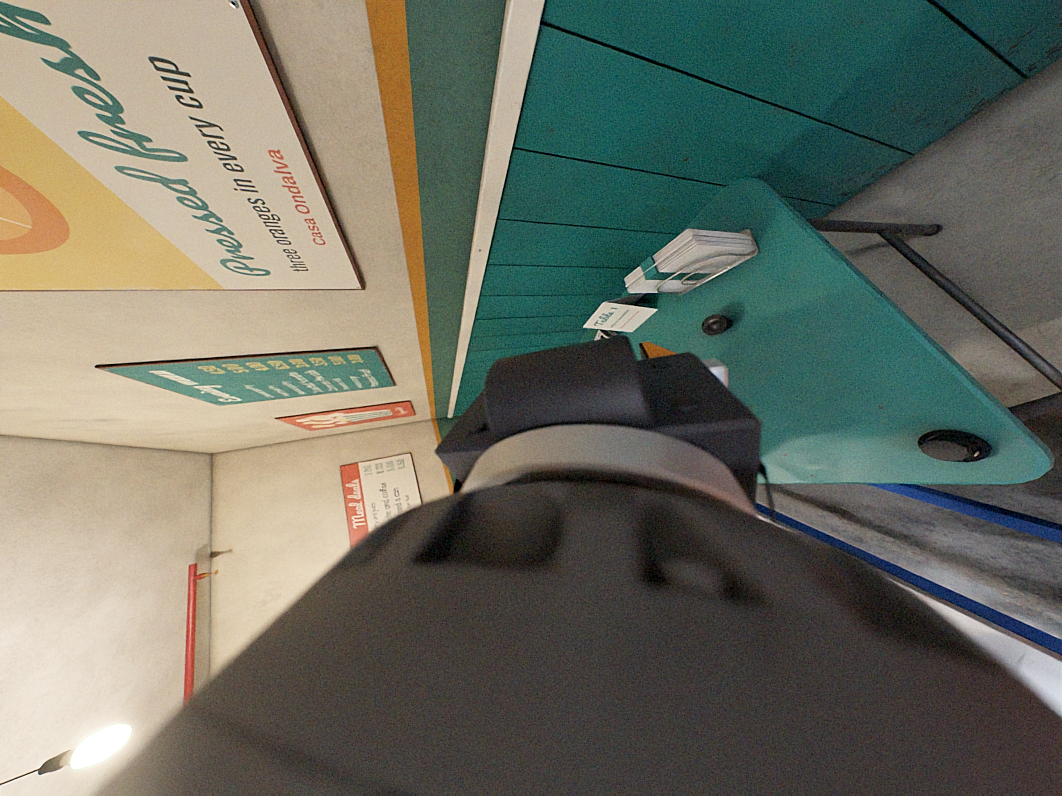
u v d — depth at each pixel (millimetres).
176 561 1685
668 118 491
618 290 1042
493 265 762
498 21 346
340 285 711
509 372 79
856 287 350
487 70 387
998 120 603
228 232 518
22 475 1150
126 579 1415
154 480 1674
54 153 368
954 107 593
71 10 274
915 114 589
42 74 306
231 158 413
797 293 403
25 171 379
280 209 499
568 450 57
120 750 1238
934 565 826
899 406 340
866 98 533
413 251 667
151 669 1426
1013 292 630
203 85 339
